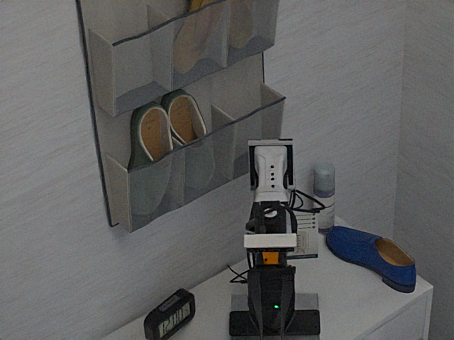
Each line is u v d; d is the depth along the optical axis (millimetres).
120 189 2115
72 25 1919
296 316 2349
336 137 2562
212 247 2463
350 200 2722
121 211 2158
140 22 2003
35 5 1847
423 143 2656
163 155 2089
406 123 2680
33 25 1865
